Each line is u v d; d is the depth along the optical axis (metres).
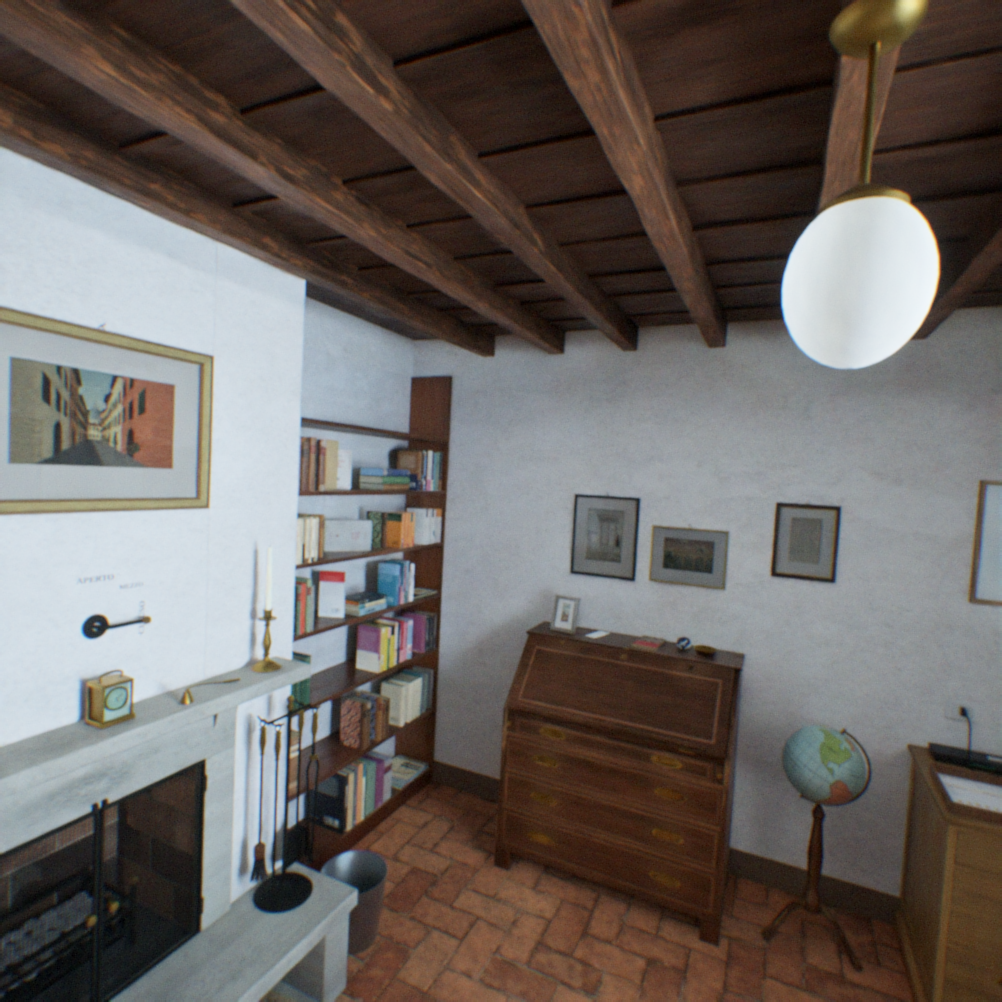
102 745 1.412
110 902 1.585
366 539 2.934
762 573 2.753
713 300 2.255
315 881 2.127
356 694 3.258
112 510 1.534
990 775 2.185
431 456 3.303
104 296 1.509
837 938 2.468
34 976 1.435
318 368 2.827
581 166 1.418
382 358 3.276
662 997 2.140
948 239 1.733
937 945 1.996
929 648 2.485
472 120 1.254
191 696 1.668
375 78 1.043
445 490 3.440
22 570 1.386
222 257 1.811
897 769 2.542
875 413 2.550
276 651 2.117
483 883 2.686
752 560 2.770
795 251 0.805
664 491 2.935
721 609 2.832
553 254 1.857
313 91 1.168
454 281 2.086
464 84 1.139
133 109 1.121
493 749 3.369
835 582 2.627
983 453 2.395
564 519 3.160
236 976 1.718
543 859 2.705
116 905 1.579
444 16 0.970
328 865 2.381
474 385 3.373
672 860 2.466
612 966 2.265
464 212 1.701
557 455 3.169
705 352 2.840
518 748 2.750
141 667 1.665
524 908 2.544
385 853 2.859
